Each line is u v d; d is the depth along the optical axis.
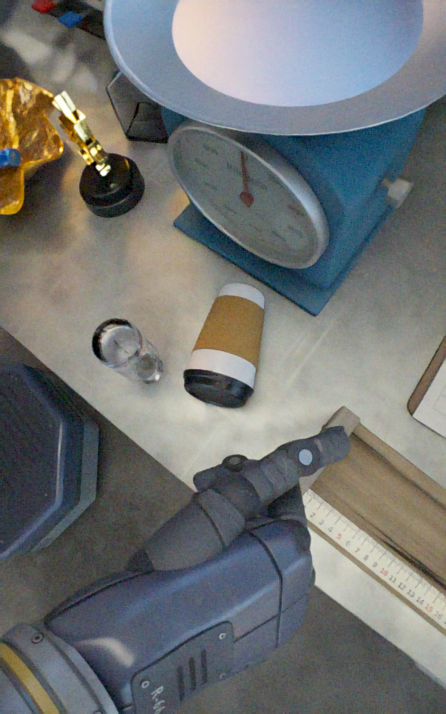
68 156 0.522
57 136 0.470
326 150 0.267
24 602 1.185
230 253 0.450
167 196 0.489
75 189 0.508
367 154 0.284
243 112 0.219
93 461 1.195
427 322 0.422
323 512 0.377
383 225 0.452
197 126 0.294
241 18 0.249
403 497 0.373
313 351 0.429
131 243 0.480
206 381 0.369
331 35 0.238
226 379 0.367
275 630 0.165
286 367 0.428
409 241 0.444
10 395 1.070
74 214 0.499
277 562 0.158
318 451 0.192
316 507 0.379
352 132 0.274
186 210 0.468
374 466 0.382
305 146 0.262
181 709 1.074
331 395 0.417
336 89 0.228
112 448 1.263
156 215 0.485
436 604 0.348
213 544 0.156
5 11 0.607
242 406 0.397
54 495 1.000
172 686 0.137
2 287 0.487
